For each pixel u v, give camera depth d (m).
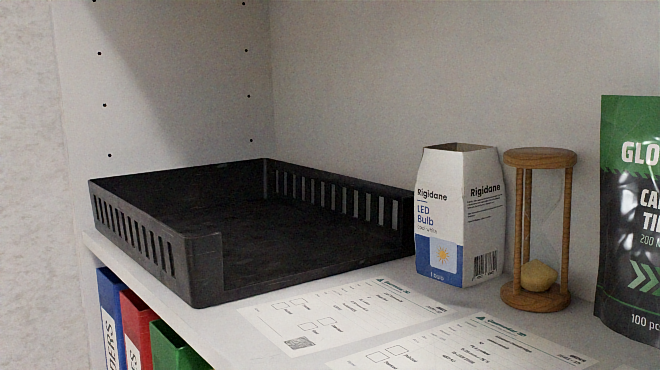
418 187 0.574
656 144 0.427
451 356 0.426
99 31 0.776
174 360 0.558
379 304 0.521
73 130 0.776
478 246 0.553
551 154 0.479
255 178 0.913
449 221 0.549
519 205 0.490
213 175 0.876
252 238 0.719
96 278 0.818
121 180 0.807
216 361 0.452
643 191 0.434
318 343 0.453
